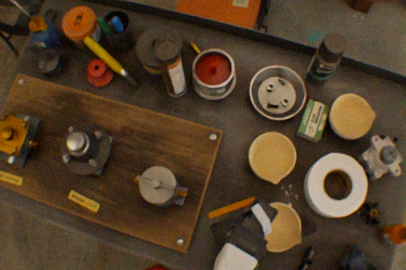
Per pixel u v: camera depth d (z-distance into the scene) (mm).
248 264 674
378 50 2030
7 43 2026
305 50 1088
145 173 909
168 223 993
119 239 1006
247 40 1130
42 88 1102
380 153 933
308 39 2060
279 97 1071
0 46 2142
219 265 663
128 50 1131
